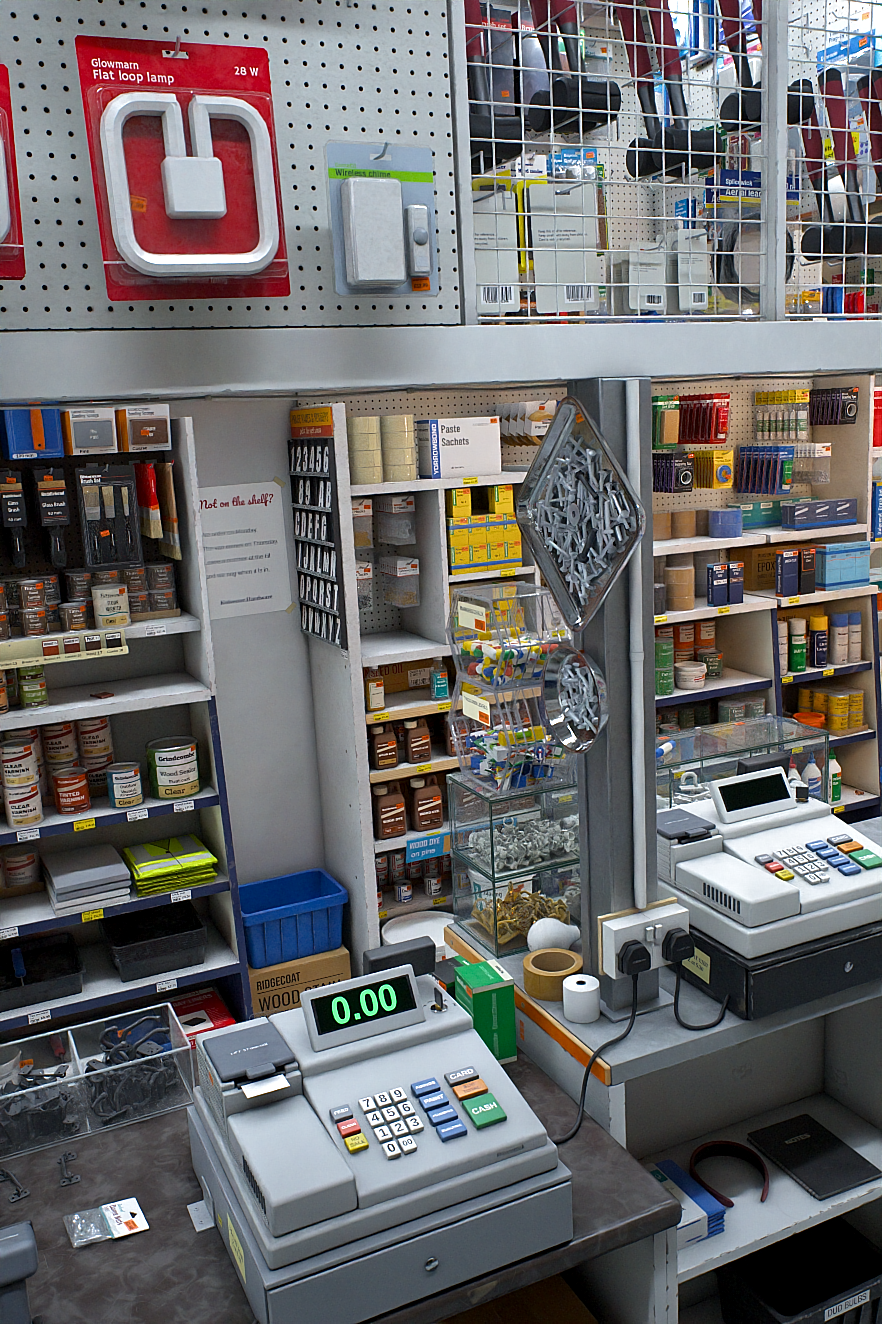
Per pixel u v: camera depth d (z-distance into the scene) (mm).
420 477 3602
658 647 4027
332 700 3670
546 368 1680
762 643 4257
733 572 4078
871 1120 2293
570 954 2020
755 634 4286
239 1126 1475
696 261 1927
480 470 3584
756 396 4368
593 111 1719
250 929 3609
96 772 3464
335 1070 1563
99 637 3214
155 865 3398
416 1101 1516
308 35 1459
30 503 3361
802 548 4209
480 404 3924
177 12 1389
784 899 1872
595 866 1904
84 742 3447
